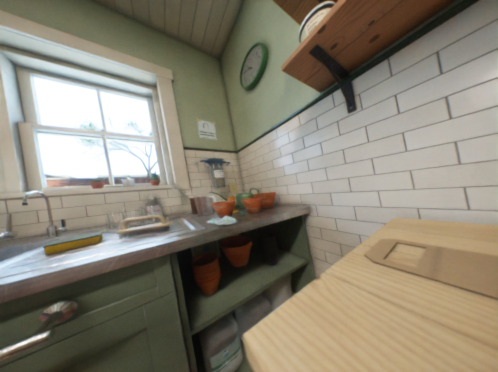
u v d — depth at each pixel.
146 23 0.915
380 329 0.109
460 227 0.286
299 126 0.660
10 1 0.629
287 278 0.737
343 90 0.450
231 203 0.592
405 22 0.332
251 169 1.050
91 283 0.282
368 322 0.116
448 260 0.182
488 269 0.158
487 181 0.300
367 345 0.100
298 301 0.144
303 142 0.654
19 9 0.640
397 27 0.341
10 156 0.643
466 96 0.306
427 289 0.142
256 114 0.911
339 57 0.407
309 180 0.657
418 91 0.358
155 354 0.323
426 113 0.353
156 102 0.995
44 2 0.685
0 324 0.229
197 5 0.854
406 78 0.371
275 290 0.681
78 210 0.669
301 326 0.118
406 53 0.365
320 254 0.667
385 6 0.297
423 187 0.375
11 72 0.705
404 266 0.179
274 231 0.896
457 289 0.139
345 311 0.128
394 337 0.103
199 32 0.995
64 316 0.252
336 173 0.552
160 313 0.336
